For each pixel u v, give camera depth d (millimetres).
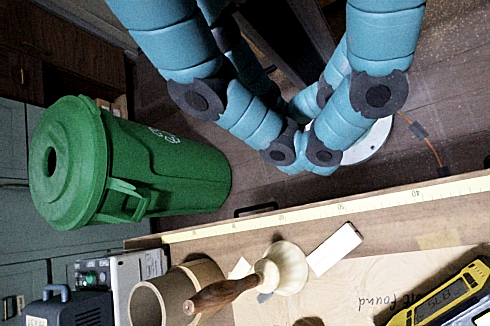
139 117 1920
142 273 384
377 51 53
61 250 1229
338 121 75
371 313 282
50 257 1188
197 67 64
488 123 955
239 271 365
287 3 535
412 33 51
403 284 268
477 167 967
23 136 1179
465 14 994
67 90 1676
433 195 258
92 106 863
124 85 1809
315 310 312
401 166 1088
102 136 844
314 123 92
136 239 477
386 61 56
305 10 566
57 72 1502
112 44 1791
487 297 170
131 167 932
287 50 677
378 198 282
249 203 1444
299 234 325
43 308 314
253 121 81
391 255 274
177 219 1709
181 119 1711
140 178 969
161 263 414
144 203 968
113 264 351
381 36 50
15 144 1149
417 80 1066
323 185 1246
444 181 254
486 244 237
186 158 1194
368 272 285
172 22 55
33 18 1398
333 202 305
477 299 173
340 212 301
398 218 272
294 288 310
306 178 1288
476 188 242
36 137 969
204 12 81
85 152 818
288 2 535
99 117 868
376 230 282
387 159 1114
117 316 345
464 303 178
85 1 1512
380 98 65
